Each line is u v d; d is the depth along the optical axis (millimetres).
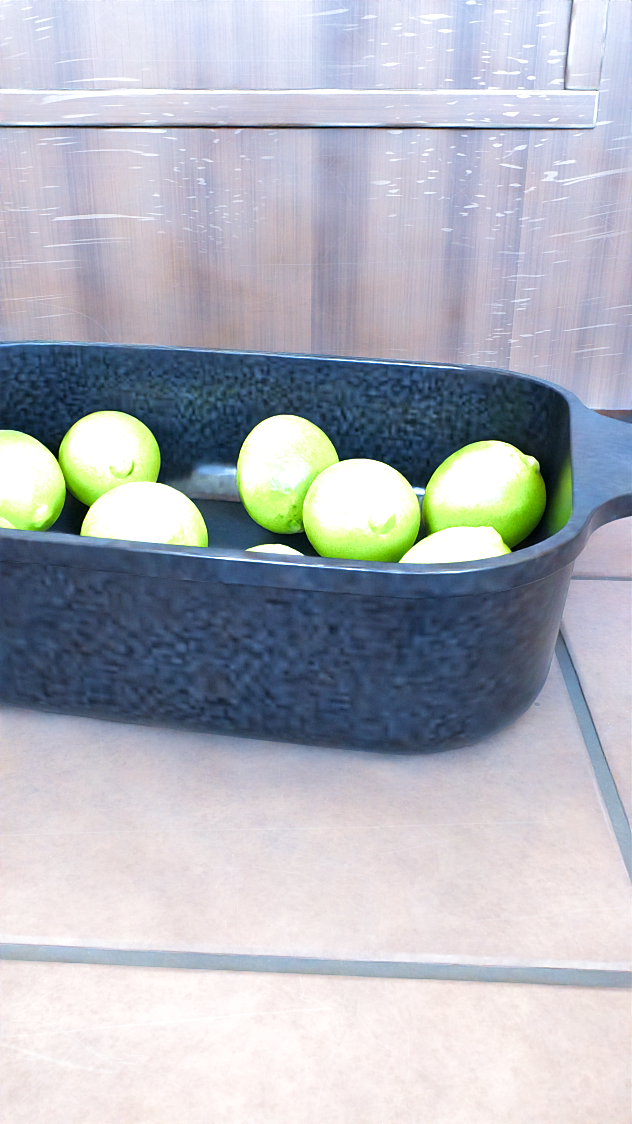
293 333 692
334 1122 233
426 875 307
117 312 693
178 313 691
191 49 619
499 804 337
